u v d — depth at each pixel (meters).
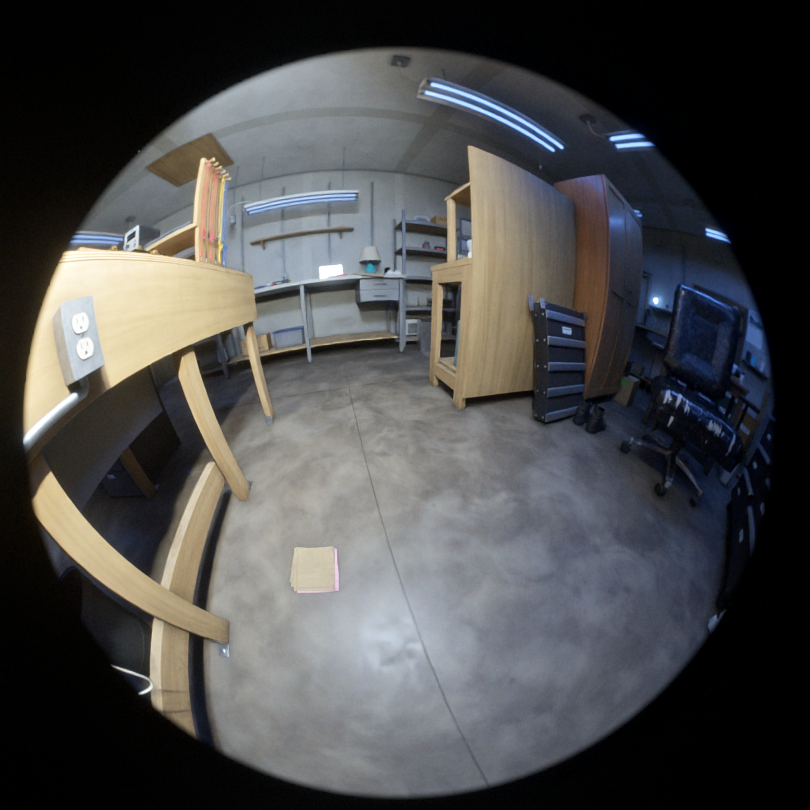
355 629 0.375
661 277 1.129
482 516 0.669
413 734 0.133
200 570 0.414
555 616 0.339
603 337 0.996
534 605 0.385
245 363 2.514
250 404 1.421
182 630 0.170
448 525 0.649
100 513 0.364
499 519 0.651
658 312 1.418
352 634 0.362
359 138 0.935
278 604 0.401
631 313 0.987
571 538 0.536
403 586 0.483
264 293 1.880
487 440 1.034
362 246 2.235
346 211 1.907
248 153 0.692
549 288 0.993
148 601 0.123
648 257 1.177
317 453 0.961
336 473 0.856
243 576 0.446
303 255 2.088
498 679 0.235
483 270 0.867
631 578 0.331
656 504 0.524
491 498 0.732
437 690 0.235
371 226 2.107
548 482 0.769
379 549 0.582
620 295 0.858
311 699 0.195
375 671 0.282
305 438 1.060
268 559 0.514
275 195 1.486
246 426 1.159
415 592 0.467
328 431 1.114
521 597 0.415
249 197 1.365
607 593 0.332
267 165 1.023
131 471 0.486
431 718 0.170
